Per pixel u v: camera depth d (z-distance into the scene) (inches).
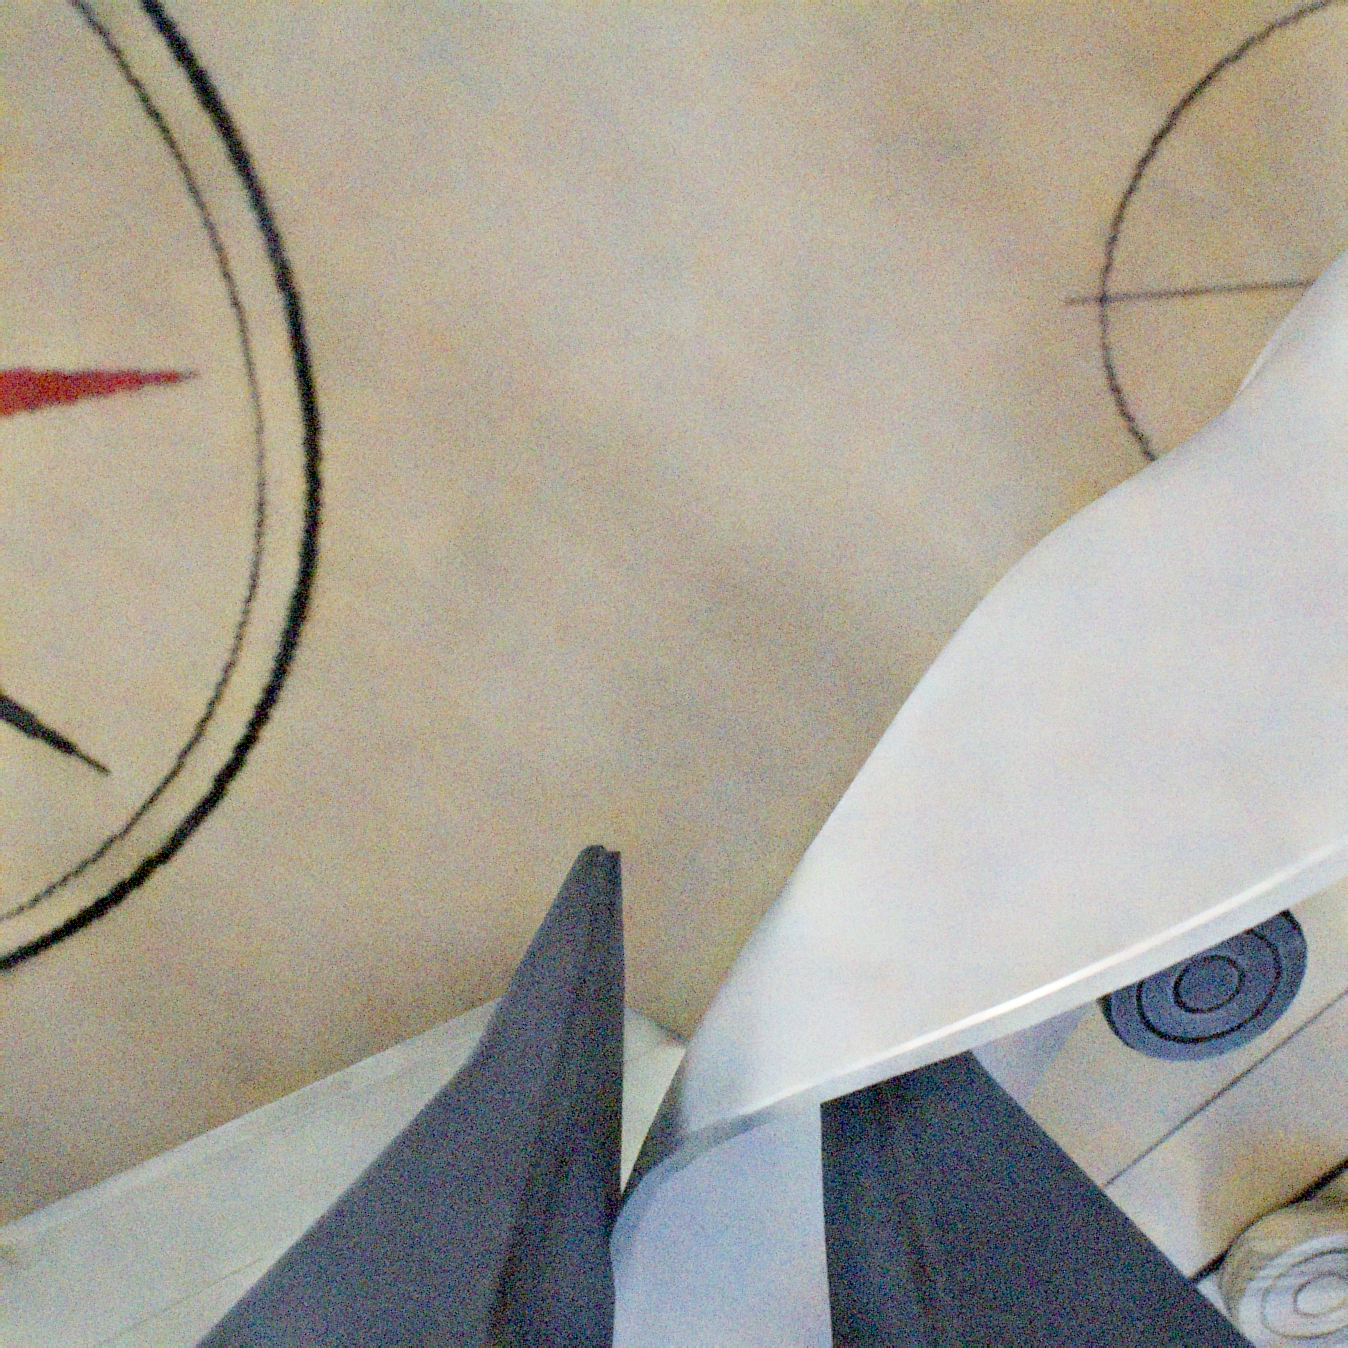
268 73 6.50
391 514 7.47
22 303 6.83
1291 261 7.31
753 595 7.86
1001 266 7.19
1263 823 2.75
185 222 6.74
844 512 7.70
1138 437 7.65
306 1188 7.07
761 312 7.19
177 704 7.83
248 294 6.92
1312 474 3.70
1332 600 3.17
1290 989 9.05
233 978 8.65
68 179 6.61
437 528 7.53
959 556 7.87
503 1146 3.36
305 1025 8.85
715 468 7.52
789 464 7.55
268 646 7.73
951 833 3.73
